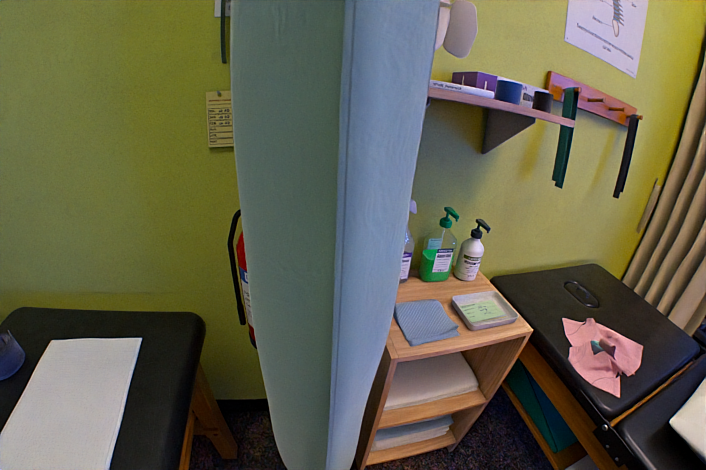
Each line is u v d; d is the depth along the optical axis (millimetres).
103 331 640
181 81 599
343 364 364
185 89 610
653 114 891
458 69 707
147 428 447
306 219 327
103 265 769
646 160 1006
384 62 226
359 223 284
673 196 1078
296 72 261
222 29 547
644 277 1239
